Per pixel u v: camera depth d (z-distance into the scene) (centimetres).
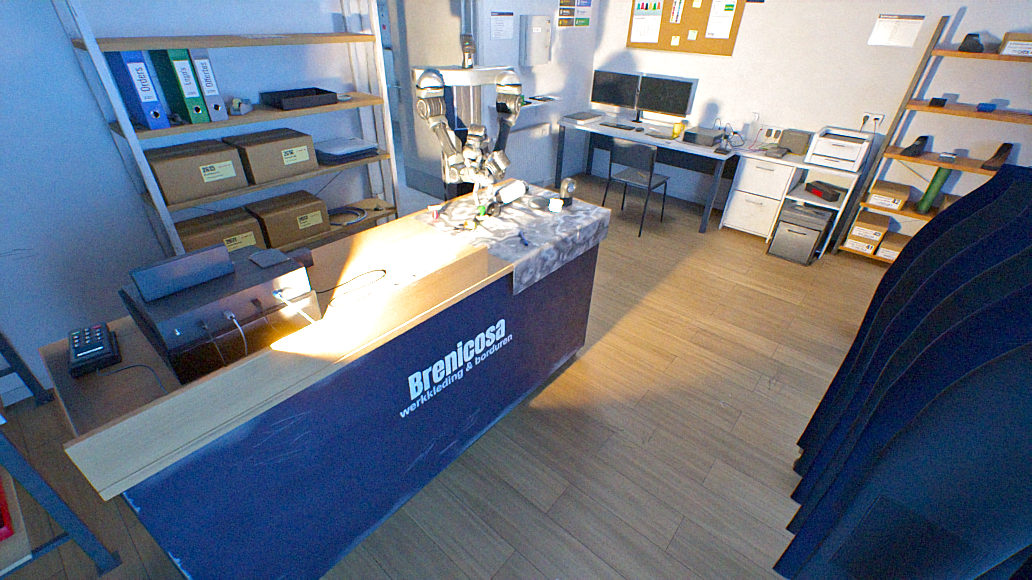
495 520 182.2
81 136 209.6
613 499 191.5
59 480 191.2
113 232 231.8
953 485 76.4
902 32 334.8
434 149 446.8
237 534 121.1
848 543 94.3
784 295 333.5
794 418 232.7
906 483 81.2
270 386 108.6
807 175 409.2
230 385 100.6
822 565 100.6
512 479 198.1
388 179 347.8
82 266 227.4
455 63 383.9
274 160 248.3
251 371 103.3
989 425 69.4
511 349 199.2
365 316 123.4
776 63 392.6
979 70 317.8
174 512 104.6
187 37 214.8
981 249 96.3
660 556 172.2
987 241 95.3
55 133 202.8
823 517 112.6
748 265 371.2
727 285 343.2
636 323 298.5
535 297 198.3
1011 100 313.7
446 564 167.4
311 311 132.5
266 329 123.6
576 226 199.2
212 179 228.9
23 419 217.5
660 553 173.1
